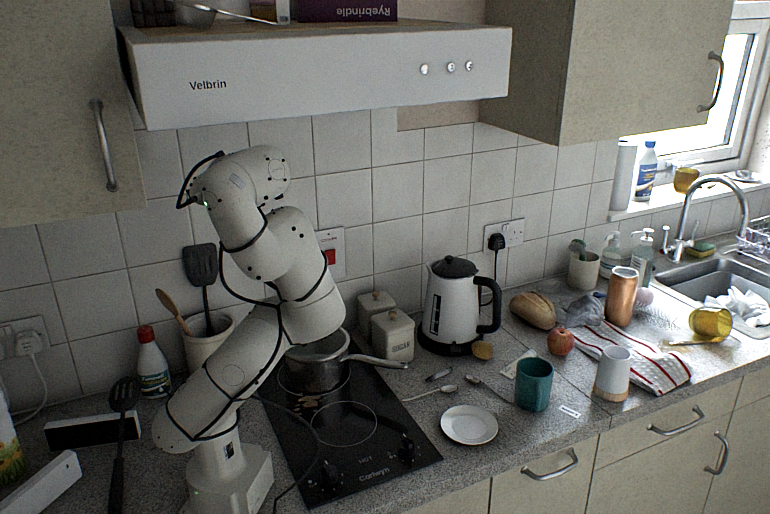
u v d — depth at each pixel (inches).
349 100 35.19
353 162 56.88
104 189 36.51
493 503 49.53
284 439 48.13
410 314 66.78
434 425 49.82
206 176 29.14
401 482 44.12
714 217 85.18
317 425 49.63
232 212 29.11
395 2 42.46
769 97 87.44
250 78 32.24
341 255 59.86
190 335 52.20
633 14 49.27
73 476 44.25
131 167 36.71
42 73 32.84
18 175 34.21
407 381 55.42
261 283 57.49
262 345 31.80
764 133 89.09
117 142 35.83
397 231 62.13
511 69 55.04
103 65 33.98
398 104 36.69
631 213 76.12
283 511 41.79
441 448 47.32
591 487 55.39
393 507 42.71
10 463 43.97
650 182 78.58
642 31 50.38
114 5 43.85
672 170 84.86
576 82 49.36
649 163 77.21
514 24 53.46
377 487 43.70
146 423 50.45
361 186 58.25
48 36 32.32
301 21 43.15
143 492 43.51
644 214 77.35
